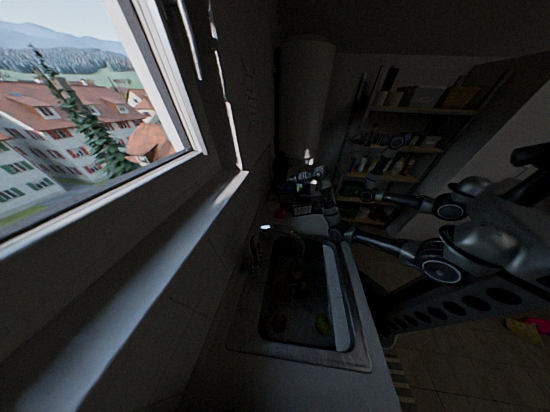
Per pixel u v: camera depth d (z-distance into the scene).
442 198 0.668
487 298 0.468
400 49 1.136
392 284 1.463
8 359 0.168
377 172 0.810
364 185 0.889
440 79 1.243
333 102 1.437
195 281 0.351
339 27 1.036
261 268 0.622
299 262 0.910
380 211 2.221
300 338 0.623
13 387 0.152
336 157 1.814
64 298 0.207
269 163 1.164
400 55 1.176
